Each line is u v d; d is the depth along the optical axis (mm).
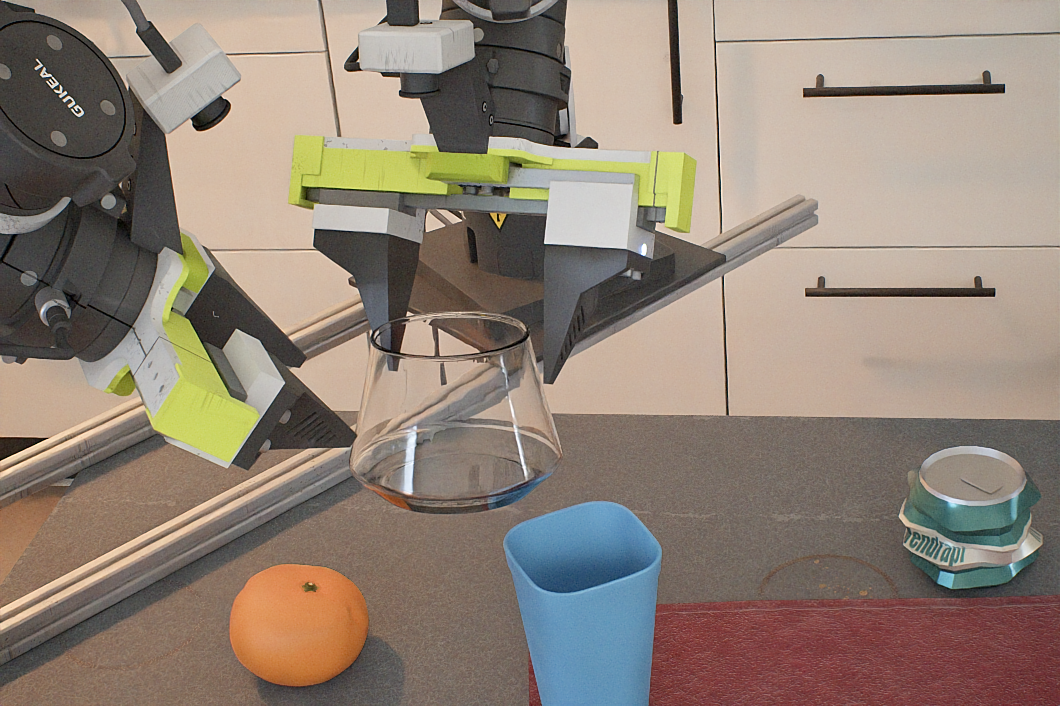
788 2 2173
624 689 819
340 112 2345
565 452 1072
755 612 916
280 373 681
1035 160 2221
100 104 619
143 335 669
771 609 917
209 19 2310
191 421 633
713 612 920
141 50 2347
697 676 877
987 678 857
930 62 2181
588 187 762
